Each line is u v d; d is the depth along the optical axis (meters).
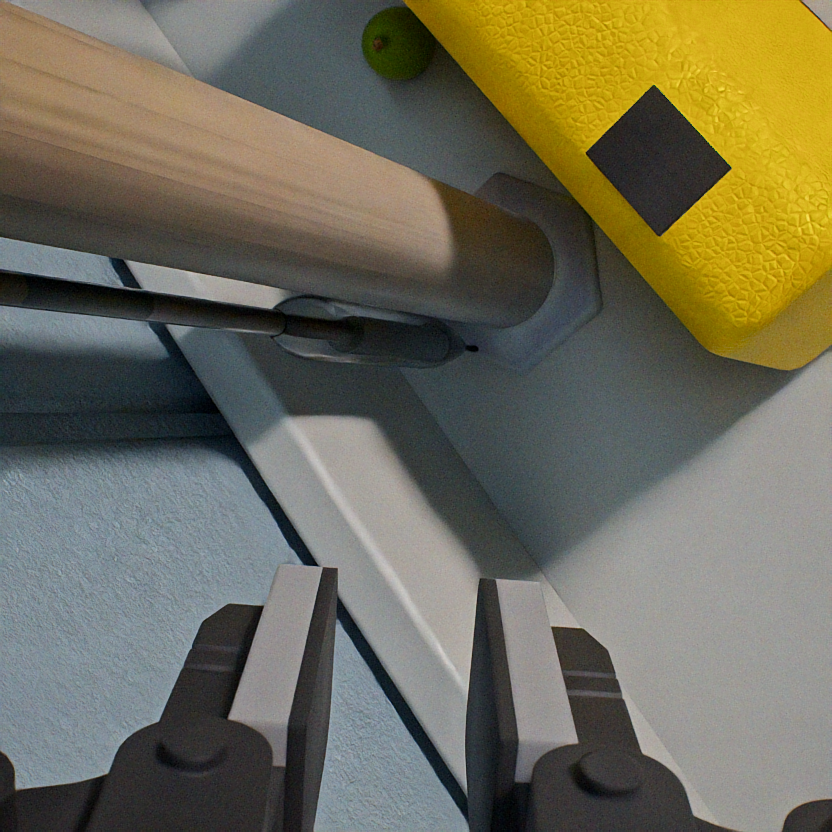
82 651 0.223
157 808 0.080
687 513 0.345
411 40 0.360
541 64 0.249
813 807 0.087
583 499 0.359
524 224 0.341
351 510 0.295
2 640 0.209
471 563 0.327
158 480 0.280
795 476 0.331
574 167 0.250
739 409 0.338
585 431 0.359
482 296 0.317
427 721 0.284
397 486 0.324
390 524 0.305
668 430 0.347
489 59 0.257
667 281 0.242
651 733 0.344
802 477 0.330
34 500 0.241
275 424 0.304
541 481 0.366
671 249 0.238
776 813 0.333
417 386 0.385
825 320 0.277
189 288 0.316
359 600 0.292
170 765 0.085
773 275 0.227
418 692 0.285
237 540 0.289
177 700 0.104
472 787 0.119
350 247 0.247
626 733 0.105
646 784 0.088
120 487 0.267
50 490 0.247
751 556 0.336
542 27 0.249
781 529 0.332
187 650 0.247
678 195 0.235
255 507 0.305
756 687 0.336
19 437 0.256
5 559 0.224
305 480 0.299
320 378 0.333
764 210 0.228
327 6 0.401
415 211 0.269
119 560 0.249
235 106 0.211
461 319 0.331
